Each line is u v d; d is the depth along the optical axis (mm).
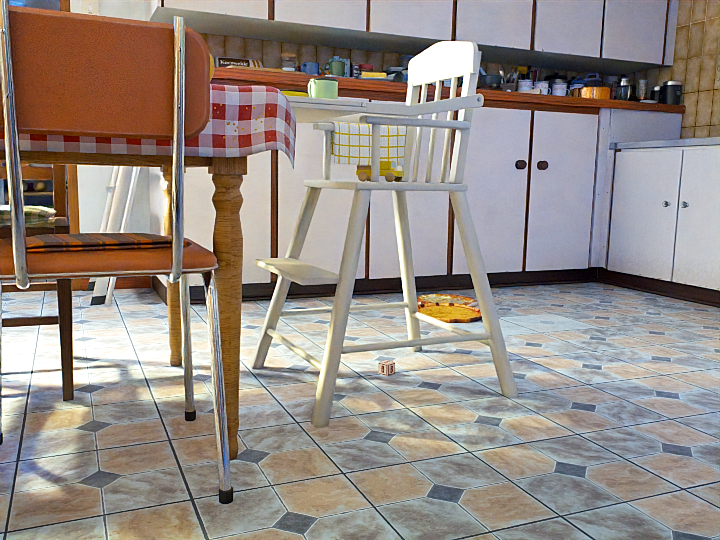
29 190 5211
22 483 1298
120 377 1966
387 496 1271
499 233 3648
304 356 1769
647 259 3629
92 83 1074
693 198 3354
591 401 1845
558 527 1174
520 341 2506
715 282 3258
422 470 1386
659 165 3537
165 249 1254
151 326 2618
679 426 1674
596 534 1155
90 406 1722
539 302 3311
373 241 3352
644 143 3616
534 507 1243
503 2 3570
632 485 1344
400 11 3343
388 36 3412
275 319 2054
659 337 2625
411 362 2188
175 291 2049
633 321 2913
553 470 1402
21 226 1062
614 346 2464
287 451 1466
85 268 1130
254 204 3086
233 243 1343
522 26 3636
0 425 1467
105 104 1088
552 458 1462
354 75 3704
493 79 3921
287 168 3126
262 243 3125
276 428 1596
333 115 1726
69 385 1755
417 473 1372
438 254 3512
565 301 3355
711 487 1346
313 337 2495
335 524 1166
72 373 1755
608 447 1530
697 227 3339
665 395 1914
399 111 1673
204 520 1171
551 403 1820
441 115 3412
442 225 3499
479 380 2011
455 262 3560
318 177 3193
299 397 1821
